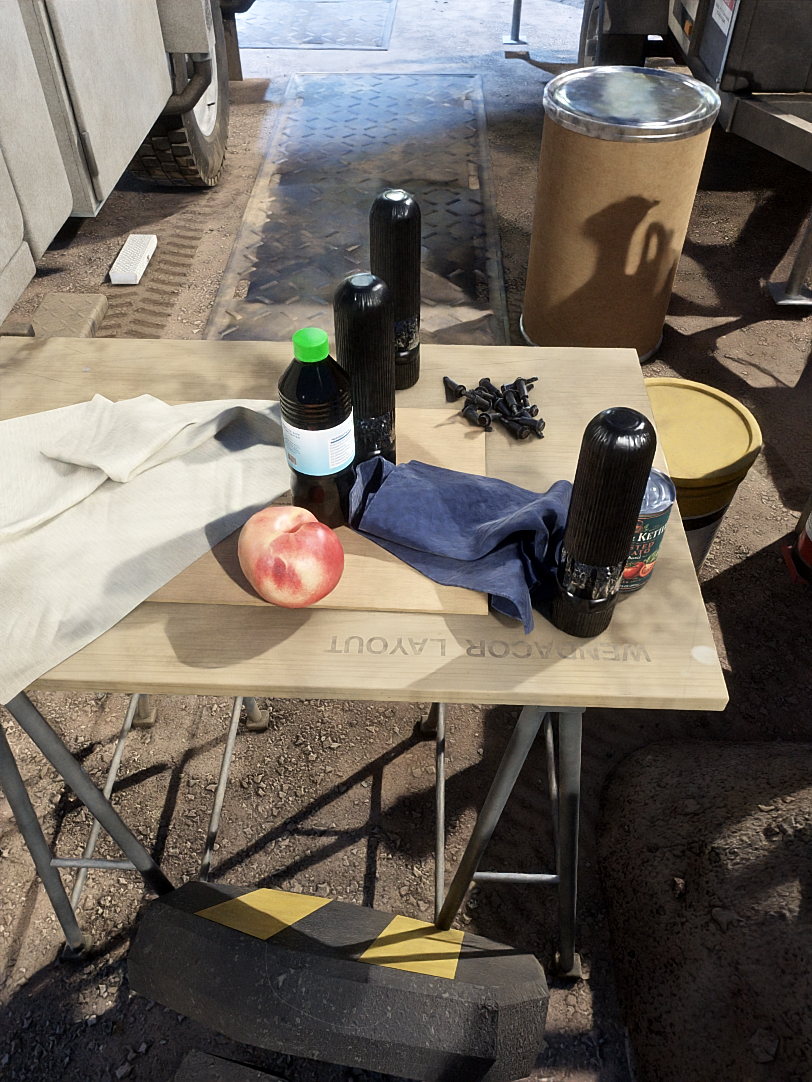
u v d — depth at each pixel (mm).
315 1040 869
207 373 1036
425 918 1379
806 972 1077
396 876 1427
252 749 1592
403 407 989
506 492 869
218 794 1388
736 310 2655
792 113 2549
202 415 970
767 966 1120
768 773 1336
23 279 1741
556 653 746
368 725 1626
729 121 2571
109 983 1312
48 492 885
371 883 1419
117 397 1003
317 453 764
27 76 1715
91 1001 1294
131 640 756
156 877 1119
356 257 2878
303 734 1614
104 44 2022
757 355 2483
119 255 2819
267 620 772
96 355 1063
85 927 1369
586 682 725
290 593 729
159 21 2466
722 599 1843
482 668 735
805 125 2384
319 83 4034
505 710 1650
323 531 737
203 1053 977
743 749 1447
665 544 837
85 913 1385
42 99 1783
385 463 844
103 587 791
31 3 1734
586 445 626
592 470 630
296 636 759
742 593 1854
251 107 3840
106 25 2032
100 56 2000
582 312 2324
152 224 3054
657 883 1311
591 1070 1231
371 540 834
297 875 1427
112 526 847
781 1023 1078
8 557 823
